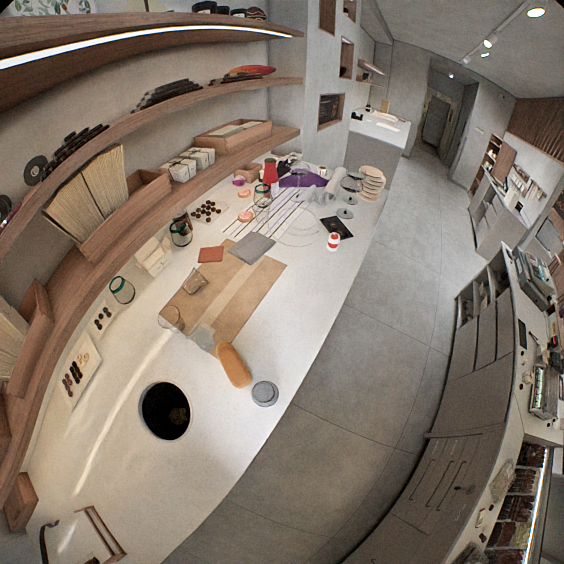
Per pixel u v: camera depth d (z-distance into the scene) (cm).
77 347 58.9
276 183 98.3
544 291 66.2
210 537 68.2
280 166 110.5
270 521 84.7
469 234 241.8
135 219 52.0
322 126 136.1
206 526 75.6
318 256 84.7
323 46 66.9
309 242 88.7
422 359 150.3
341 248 87.3
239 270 80.2
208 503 37.2
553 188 61.6
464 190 328.7
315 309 72.3
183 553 48.3
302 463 112.9
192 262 82.8
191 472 42.9
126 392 54.1
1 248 10.5
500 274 119.1
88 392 50.9
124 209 46.8
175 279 78.4
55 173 18.4
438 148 453.1
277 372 61.1
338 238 80.7
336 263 83.0
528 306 75.9
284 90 92.5
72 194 30.7
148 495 34.2
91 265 44.6
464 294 167.9
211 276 78.7
